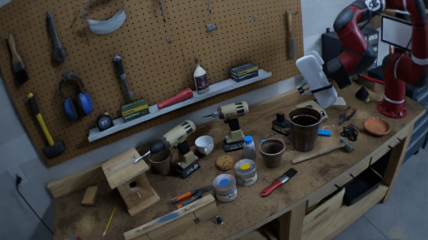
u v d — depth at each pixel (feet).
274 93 4.849
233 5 3.655
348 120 4.295
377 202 5.873
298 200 3.133
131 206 3.337
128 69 3.439
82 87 3.090
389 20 3.574
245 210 3.140
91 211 3.397
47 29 2.654
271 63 4.417
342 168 3.417
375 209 5.710
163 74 3.702
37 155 3.361
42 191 3.634
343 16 2.411
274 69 4.501
